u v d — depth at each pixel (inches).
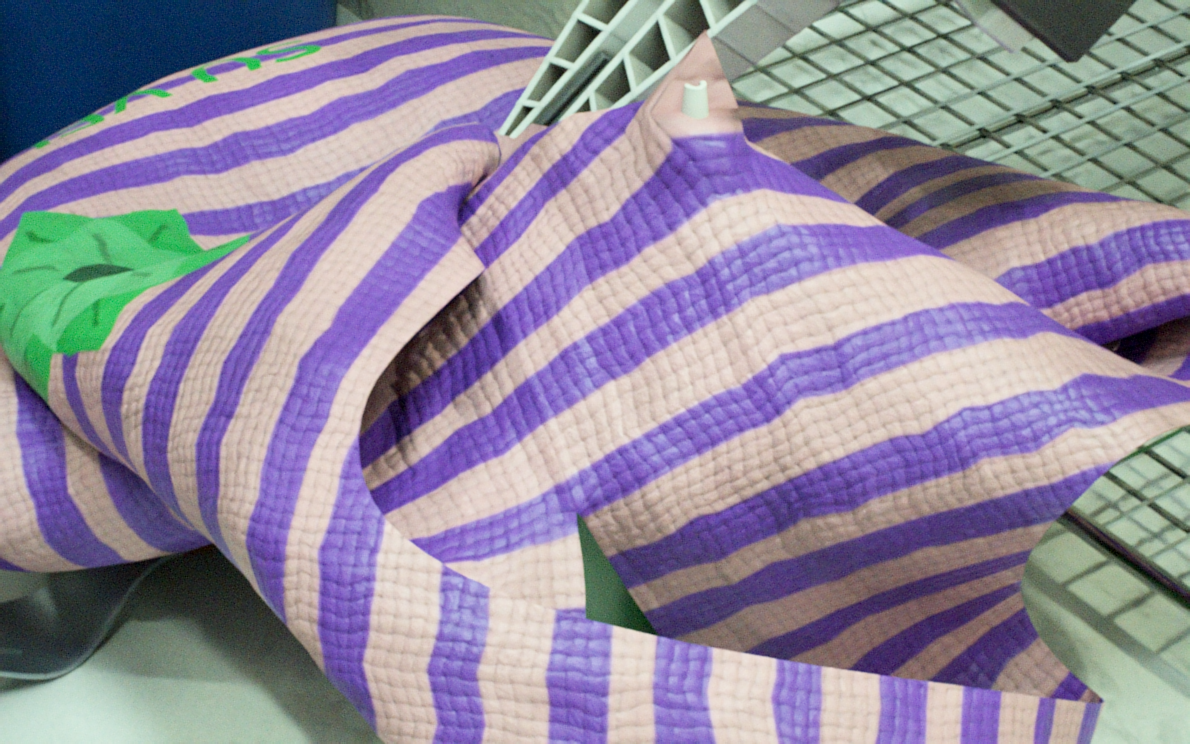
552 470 18.53
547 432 18.62
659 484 18.45
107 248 22.20
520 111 21.32
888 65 29.72
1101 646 22.28
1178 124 28.99
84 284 21.07
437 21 25.45
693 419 18.41
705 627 19.33
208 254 20.55
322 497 17.67
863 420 18.39
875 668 20.12
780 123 23.26
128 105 24.37
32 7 86.81
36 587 22.38
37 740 20.95
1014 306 18.89
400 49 24.67
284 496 17.80
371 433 19.55
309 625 17.51
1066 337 18.97
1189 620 22.57
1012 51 19.12
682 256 18.50
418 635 17.28
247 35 92.72
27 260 22.08
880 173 22.44
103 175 23.34
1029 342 18.67
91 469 20.74
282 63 24.75
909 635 20.03
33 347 20.84
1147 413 18.60
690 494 18.49
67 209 22.85
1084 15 19.07
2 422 21.13
